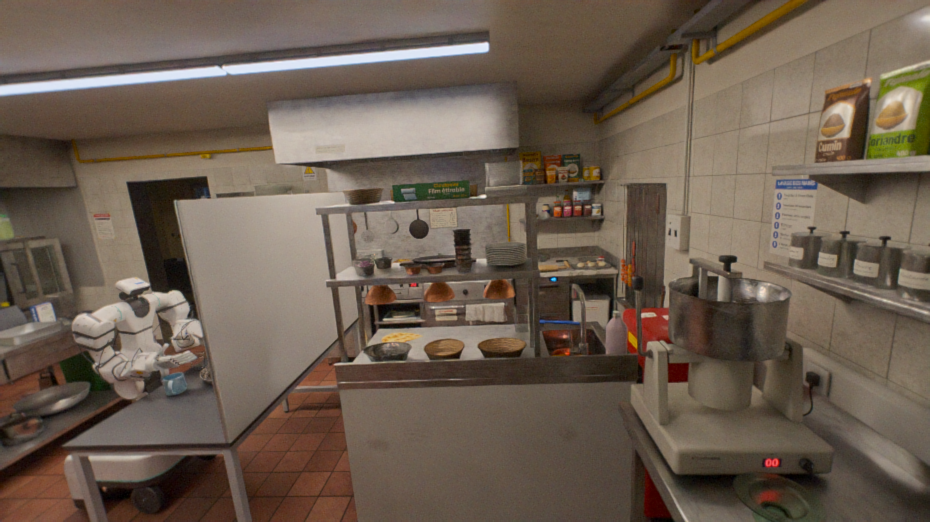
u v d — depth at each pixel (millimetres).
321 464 2609
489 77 2988
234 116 3792
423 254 4527
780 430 1139
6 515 2341
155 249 4907
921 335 1056
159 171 4514
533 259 1677
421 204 1640
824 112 1194
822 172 1106
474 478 1877
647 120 2840
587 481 1844
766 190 1630
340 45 2143
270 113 3301
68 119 3478
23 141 4071
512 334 2254
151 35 1874
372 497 1934
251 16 1745
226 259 1607
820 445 1068
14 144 3993
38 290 3016
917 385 1072
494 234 4430
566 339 2292
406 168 4339
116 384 2274
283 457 2705
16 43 1867
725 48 1767
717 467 1087
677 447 1097
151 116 3567
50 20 1665
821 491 1040
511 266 1785
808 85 1389
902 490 1027
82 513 2319
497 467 1857
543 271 3745
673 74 2279
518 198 1612
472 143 3254
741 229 1810
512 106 3176
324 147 3331
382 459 1886
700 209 2163
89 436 1688
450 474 1881
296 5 1671
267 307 1874
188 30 1845
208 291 1499
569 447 1813
